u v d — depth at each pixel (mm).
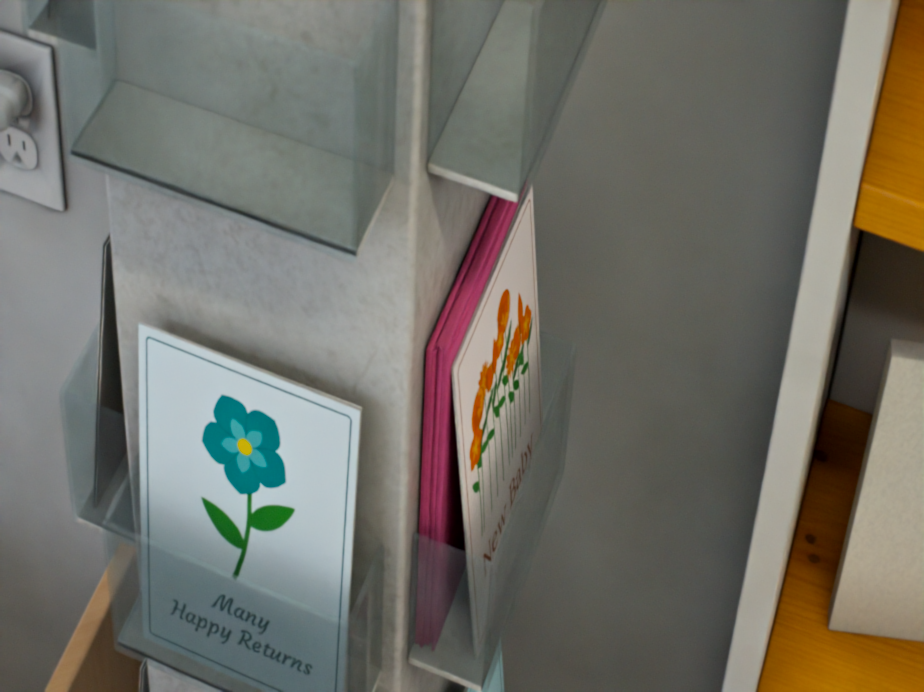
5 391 1451
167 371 872
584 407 1236
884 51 761
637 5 1057
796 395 857
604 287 1176
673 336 1177
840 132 773
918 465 939
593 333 1199
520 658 1394
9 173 1309
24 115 1272
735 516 1239
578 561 1316
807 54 1033
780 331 1144
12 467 1501
